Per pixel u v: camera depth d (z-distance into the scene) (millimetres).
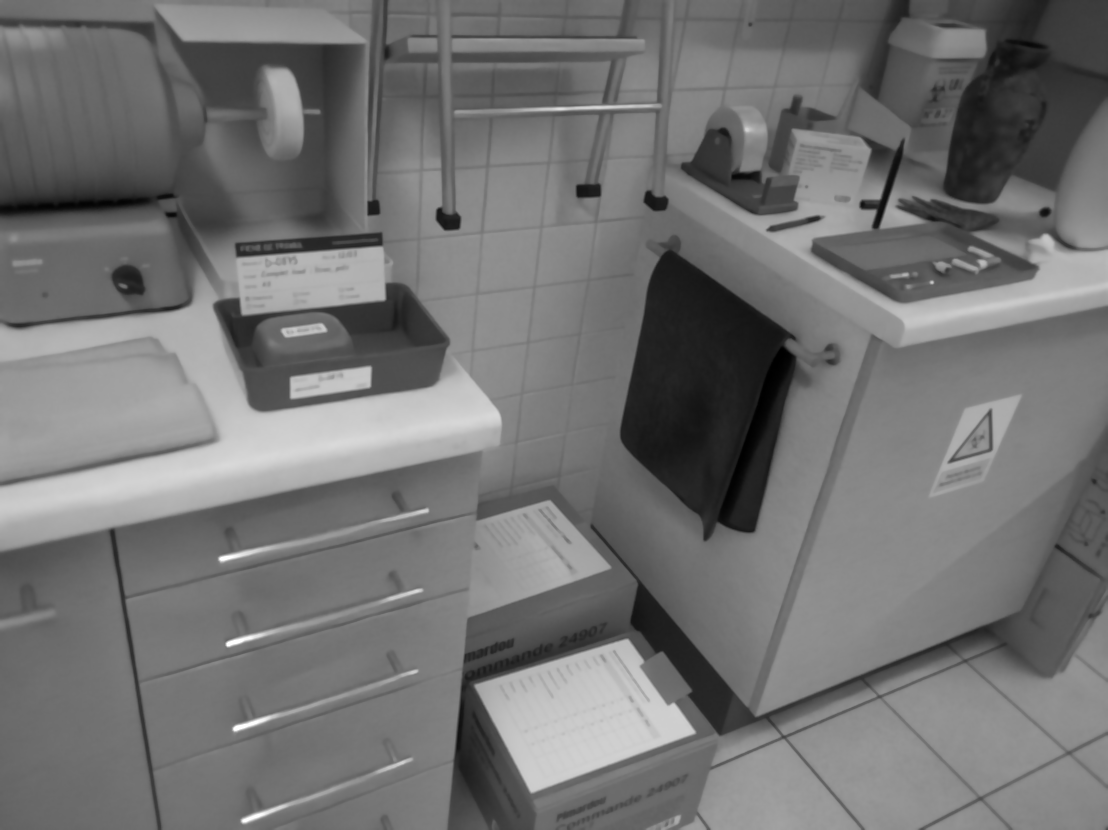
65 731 917
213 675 970
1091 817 1728
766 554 1558
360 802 1199
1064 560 1889
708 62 1586
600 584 1667
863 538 1520
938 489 1552
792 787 1701
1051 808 1733
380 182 1417
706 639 1753
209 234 1194
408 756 1141
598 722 1499
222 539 887
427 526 1005
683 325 1519
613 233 1677
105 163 940
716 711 1768
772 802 1670
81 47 920
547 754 1439
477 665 1582
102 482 781
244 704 996
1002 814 1709
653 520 1838
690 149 1662
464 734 1594
